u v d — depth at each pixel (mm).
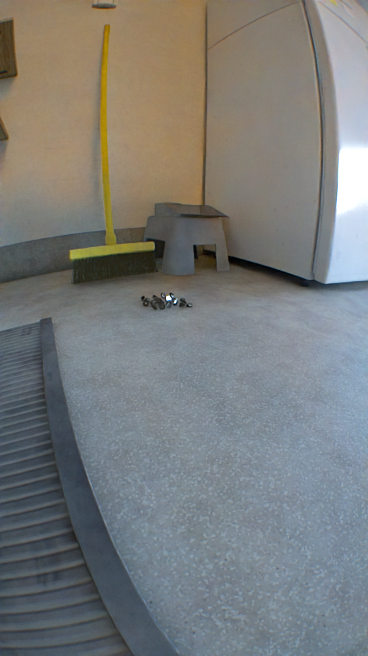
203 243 857
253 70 565
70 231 925
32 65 450
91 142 783
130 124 809
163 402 296
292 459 221
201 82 806
